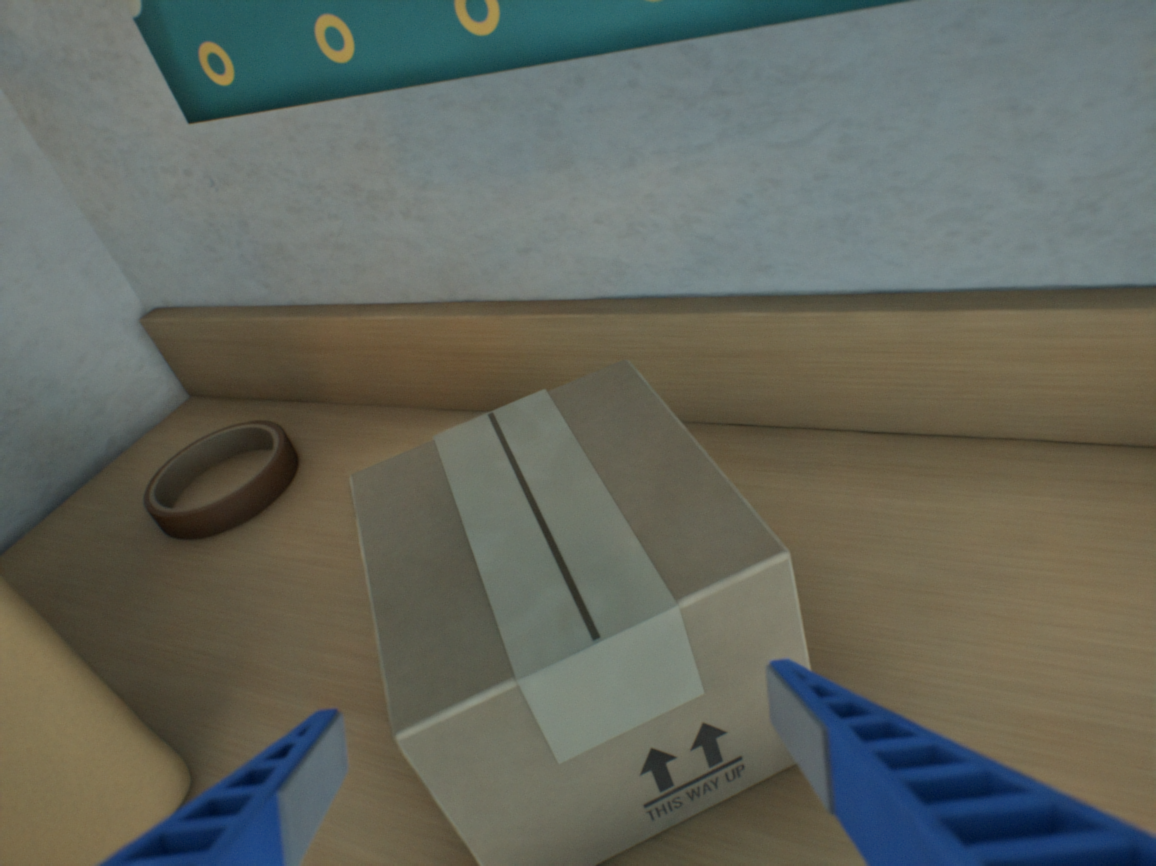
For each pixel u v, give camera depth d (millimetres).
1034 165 332
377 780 332
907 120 340
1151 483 350
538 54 200
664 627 234
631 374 330
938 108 332
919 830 100
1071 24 298
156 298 626
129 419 634
